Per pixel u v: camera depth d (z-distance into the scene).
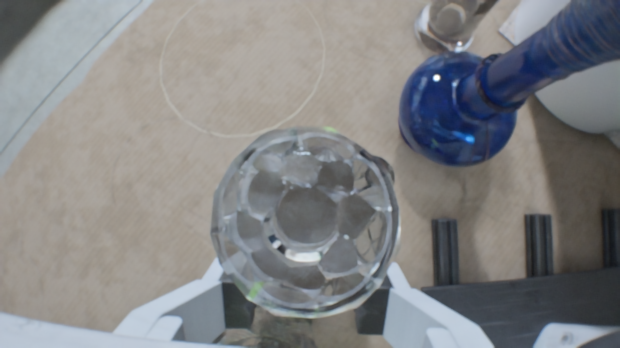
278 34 0.311
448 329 0.061
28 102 0.959
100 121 0.307
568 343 0.251
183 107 0.304
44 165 0.304
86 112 0.311
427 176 0.293
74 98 0.315
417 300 0.072
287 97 0.301
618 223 0.276
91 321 0.276
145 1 1.003
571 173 0.299
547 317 0.260
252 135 0.296
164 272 0.281
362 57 0.305
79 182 0.297
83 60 0.978
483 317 0.258
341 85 0.301
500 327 0.258
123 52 0.320
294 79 0.303
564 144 0.302
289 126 0.297
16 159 0.308
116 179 0.295
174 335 0.056
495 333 0.257
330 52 0.306
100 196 0.294
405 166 0.294
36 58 0.973
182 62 0.312
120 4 1.000
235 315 0.081
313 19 0.312
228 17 0.318
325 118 0.297
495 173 0.296
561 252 0.292
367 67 0.303
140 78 0.312
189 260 0.282
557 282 0.263
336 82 0.302
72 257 0.285
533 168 0.298
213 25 0.317
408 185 0.292
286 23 0.313
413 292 0.076
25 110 0.956
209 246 0.283
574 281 0.263
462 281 0.286
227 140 0.296
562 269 0.291
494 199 0.294
